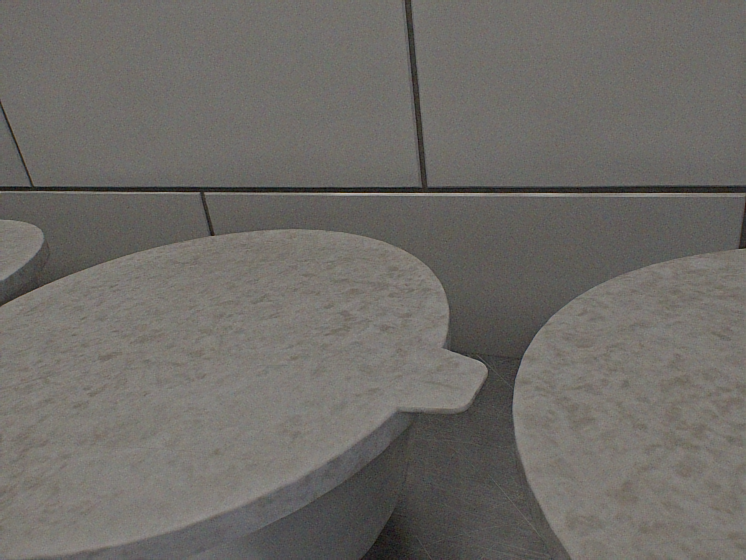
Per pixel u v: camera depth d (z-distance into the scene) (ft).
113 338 0.716
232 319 0.722
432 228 1.091
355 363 0.602
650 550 0.378
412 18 0.946
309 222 1.188
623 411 0.490
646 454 0.445
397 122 1.027
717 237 0.916
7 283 0.958
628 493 0.417
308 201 1.167
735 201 0.885
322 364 0.608
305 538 0.553
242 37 1.067
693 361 0.538
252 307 0.745
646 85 0.863
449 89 0.970
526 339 1.119
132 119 1.242
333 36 1.004
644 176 0.917
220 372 0.619
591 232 0.985
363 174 1.095
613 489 0.423
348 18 0.981
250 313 0.730
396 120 1.026
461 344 1.179
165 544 0.444
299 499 0.478
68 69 1.248
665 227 0.938
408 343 0.630
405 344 0.629
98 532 0.444
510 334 1.127
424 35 0.948
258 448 0.509
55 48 1.236
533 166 0.974
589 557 0.376
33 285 1.084
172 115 1.199
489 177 1.009
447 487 0.871
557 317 0.636
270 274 0.830
